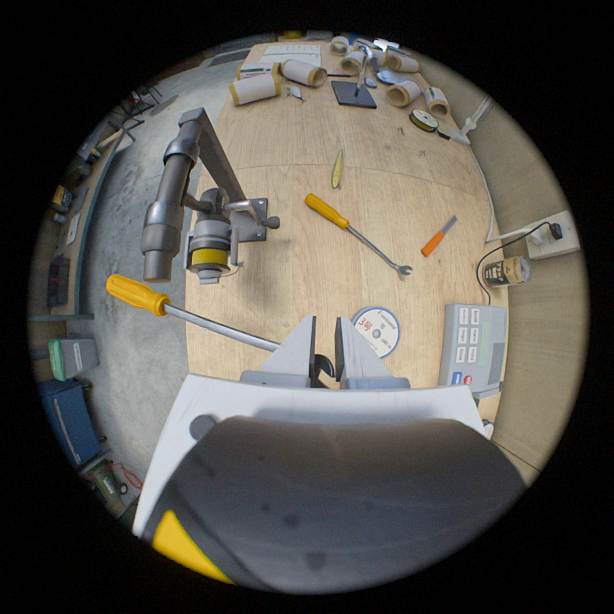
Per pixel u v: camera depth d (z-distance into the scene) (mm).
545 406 181
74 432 620
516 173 212
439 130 317
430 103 277
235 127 298
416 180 311
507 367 317
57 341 589
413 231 310
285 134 302
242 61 1022
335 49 294
